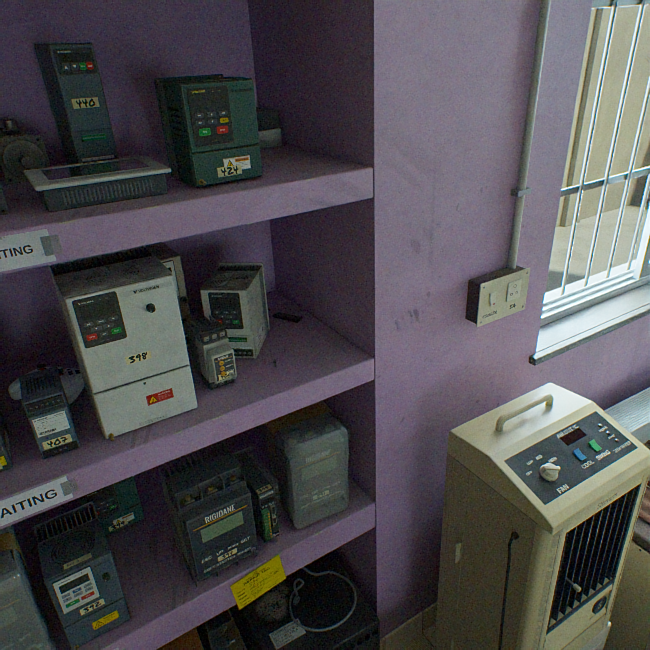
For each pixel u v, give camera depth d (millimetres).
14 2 1087
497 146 1225
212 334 1128
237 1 1297
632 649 1657
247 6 1312
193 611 1264
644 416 1803
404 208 1149
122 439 1047
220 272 1289
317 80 1153
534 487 1163
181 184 1003
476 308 1344
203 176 954
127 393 1022
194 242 1458
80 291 924
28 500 948
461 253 1293
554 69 1229
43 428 970
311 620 1572
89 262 1056
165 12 1227
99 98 1037
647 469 1253
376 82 1003
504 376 1582
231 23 1307
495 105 1177
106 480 1015
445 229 1236
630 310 1835
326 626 1555
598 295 1877
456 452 1305
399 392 1362
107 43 1191
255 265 1330
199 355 1169
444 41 1049
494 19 1092
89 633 1161
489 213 1293
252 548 1294
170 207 889
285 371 1236
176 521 1240
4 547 1063
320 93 1157
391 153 1079
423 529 1657
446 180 1182
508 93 1183
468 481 1299
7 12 1087
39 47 1038
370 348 1277
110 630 1197
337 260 1292
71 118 1024
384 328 1251
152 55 1244
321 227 1312
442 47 1051
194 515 1173
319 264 1373
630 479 1222
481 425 1314
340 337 1366
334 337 1367
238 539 1259
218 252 1505
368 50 990
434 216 1203
